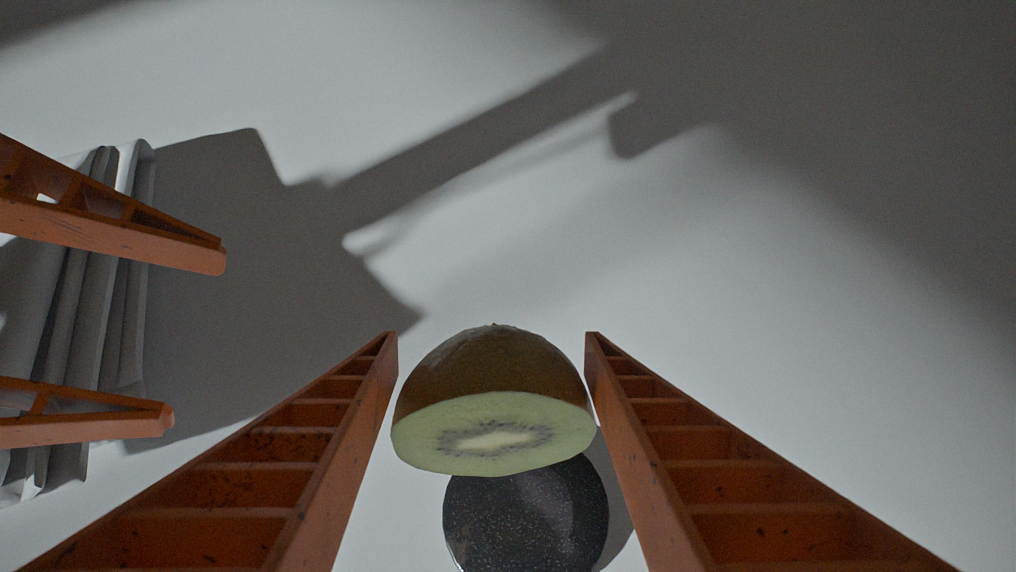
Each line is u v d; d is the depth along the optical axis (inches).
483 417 6.61
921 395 12.92
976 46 18.47
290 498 4.25
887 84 17.73
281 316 14.27
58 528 11.96
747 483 4.33
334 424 5.31
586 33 19.21
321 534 4.05
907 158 16.28
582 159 16.53
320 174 16.48
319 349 13.81
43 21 20.18
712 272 14.60
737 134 16.86
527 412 6.56
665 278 14.55
